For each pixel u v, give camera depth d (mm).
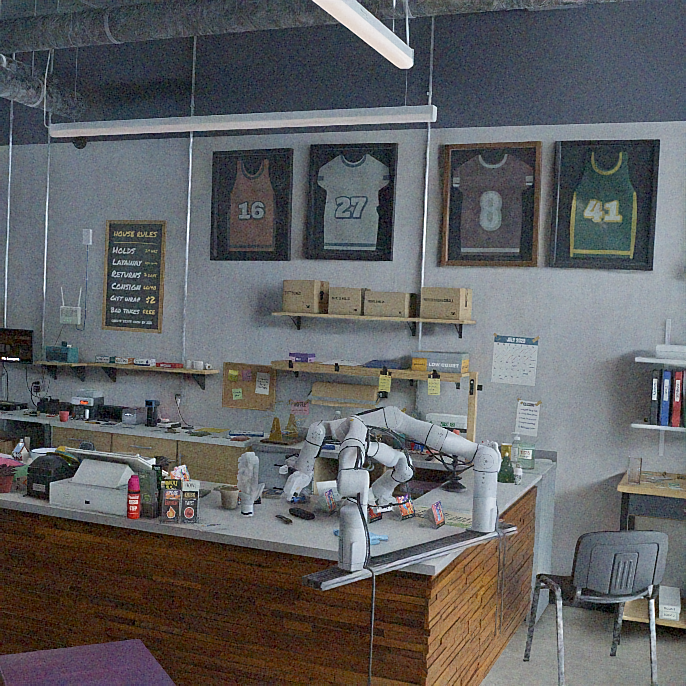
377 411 3758
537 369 5789
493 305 5888
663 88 5468
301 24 4860
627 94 5548
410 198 6084
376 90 6159
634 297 5558
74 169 7111
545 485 5417
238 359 6595
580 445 5697
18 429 6998
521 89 5791
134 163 6900
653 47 5484
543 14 5729
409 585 3356
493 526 3697
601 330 5636
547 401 5769
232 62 6568
